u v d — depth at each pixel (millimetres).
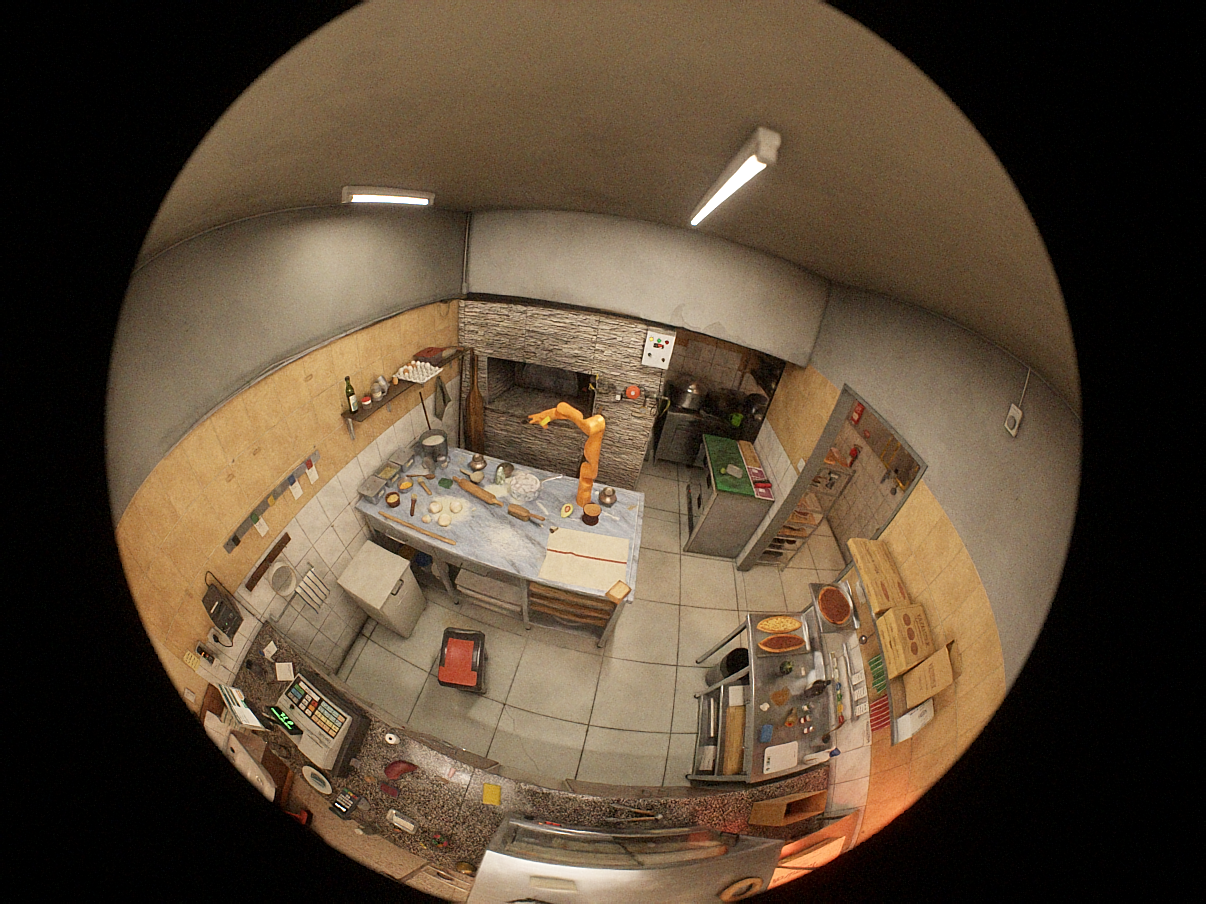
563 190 1272
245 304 608
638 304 2349
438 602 2115
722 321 2278
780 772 600
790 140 297
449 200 1484
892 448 2478
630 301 2349
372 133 329
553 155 715
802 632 1362
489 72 218
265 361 828
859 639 889
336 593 1440
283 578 977
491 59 179
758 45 84
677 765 1182
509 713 1472
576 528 1914
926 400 897
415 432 2324
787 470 2366
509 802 515
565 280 2346
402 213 1401
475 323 2559
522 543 1751
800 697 986
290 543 1075
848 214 496
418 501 1856
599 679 1810
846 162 263
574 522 1954
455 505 1835
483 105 341
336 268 1102
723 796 535
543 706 1567
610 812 518
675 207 1290
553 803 545
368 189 777
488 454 3305
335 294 1169
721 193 669
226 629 359
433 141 494
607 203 1527
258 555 814
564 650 1989
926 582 652
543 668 1833
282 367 948
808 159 335
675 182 847
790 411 2501
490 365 2809
